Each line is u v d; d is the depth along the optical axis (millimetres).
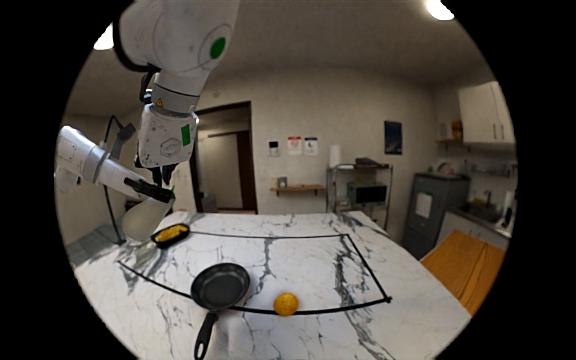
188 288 341
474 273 225
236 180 3405
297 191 1521
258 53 1039
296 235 713
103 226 1087
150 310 208
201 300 299
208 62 86
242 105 1434
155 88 122
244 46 919
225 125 3198
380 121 1343
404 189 1447
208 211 1971
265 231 767
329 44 919
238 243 645
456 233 564
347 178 1469
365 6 453
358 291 334
